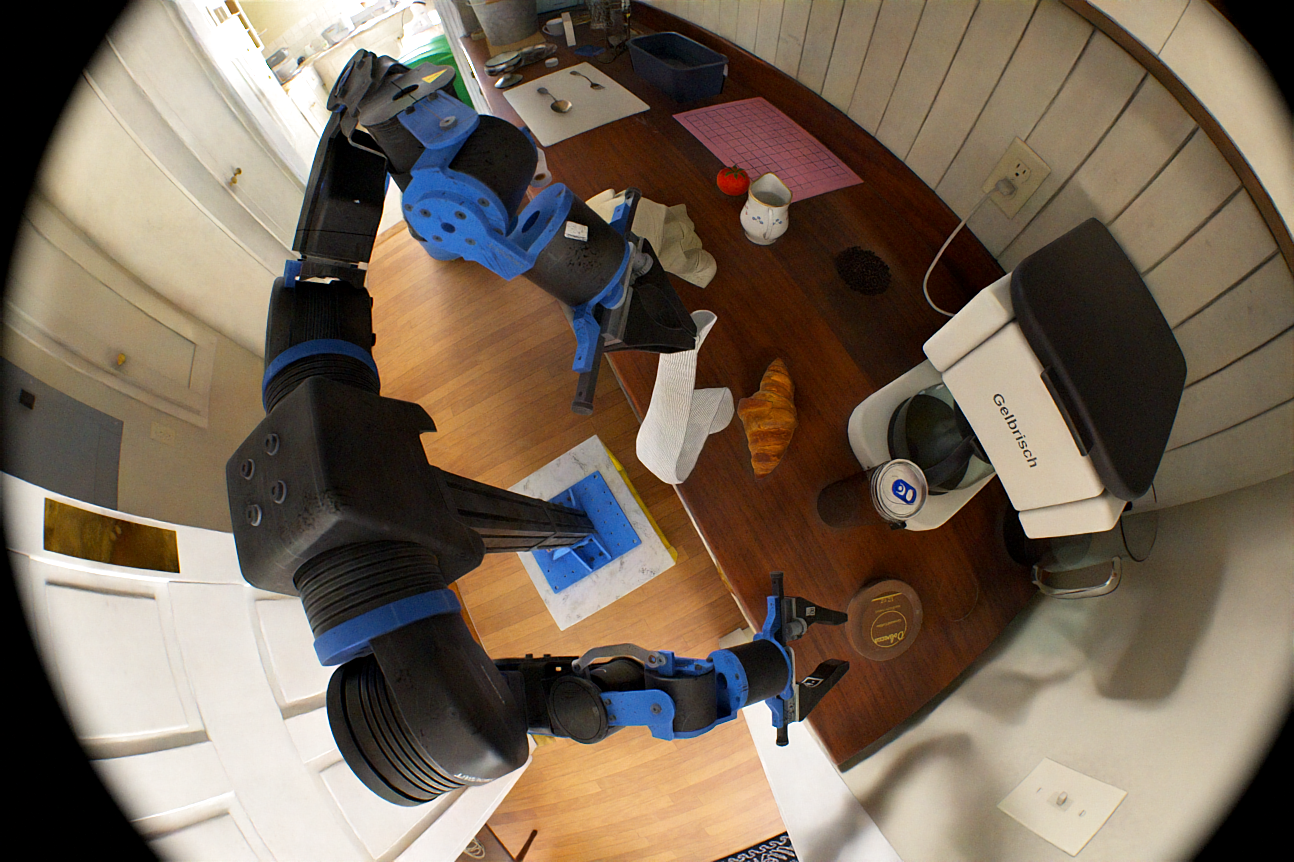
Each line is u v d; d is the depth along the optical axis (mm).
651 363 513
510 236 203
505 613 1217
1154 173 161
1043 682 257
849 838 218
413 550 189
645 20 898
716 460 472
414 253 1756
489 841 712
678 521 1324
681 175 633
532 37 942
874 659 373
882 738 367
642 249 255
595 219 198
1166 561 212
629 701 240
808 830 257
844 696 374
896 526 417
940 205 509
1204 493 199
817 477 463
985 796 176
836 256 571
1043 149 294
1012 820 128
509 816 926
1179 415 233
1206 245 130
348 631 133
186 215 480
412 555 188
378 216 233
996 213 425
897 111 477
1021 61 238
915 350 517
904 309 540
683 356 327
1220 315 139
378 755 108
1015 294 183
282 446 143
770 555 435
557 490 894
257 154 796
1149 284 233
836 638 399
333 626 133
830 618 337
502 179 147
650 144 667
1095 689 183
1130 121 155
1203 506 194
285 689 377
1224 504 153
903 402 442
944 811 192
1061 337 165
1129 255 247
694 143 666
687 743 1065
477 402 1472
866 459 437
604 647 275
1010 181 368
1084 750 134
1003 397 214
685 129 684
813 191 617
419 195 136
